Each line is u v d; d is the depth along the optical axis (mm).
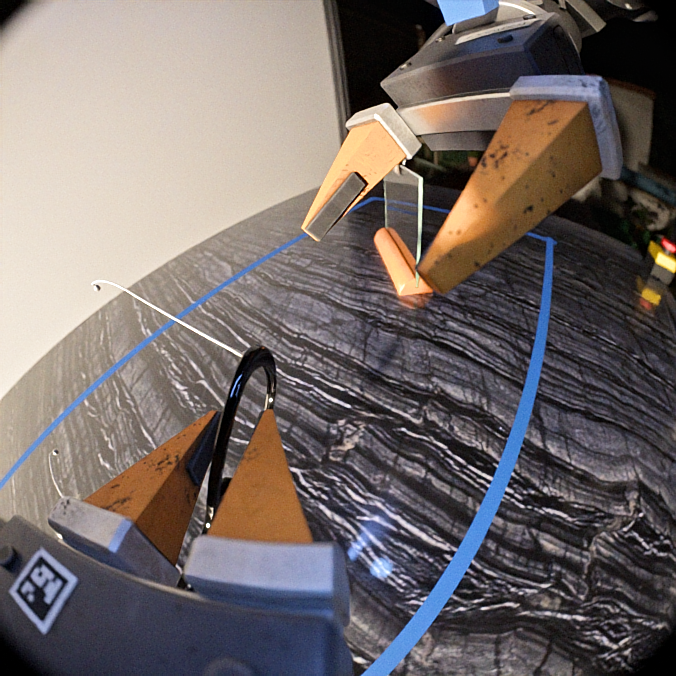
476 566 125
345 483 183
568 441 171
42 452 196
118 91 268
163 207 449
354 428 215
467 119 82
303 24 442
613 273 336
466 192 56
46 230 281
